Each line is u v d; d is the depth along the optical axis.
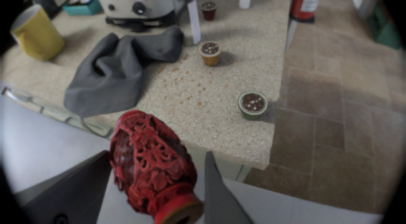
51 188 0.060
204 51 0.273
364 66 1.405
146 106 0.266
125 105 0.265
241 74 0.282
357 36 1.600
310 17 0.766
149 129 0.088
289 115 1.235
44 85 0.312
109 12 0.342
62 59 0.345
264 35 0.325
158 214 0.067
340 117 1.191
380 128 1.116
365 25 1.686
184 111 0.256
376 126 1.127
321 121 1.190
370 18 1.652
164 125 0.098
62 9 0.472
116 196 0.187
